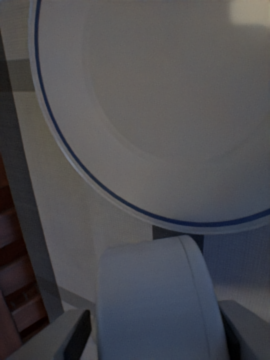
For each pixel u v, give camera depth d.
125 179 0.195
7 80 0.234
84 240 0.265
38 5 0.171
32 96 0.226
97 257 0.265
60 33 0.176
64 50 0.181
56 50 0.182
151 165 0.184
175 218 0.182
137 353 0.084
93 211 0.242
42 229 0.295
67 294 0.324
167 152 0.176
